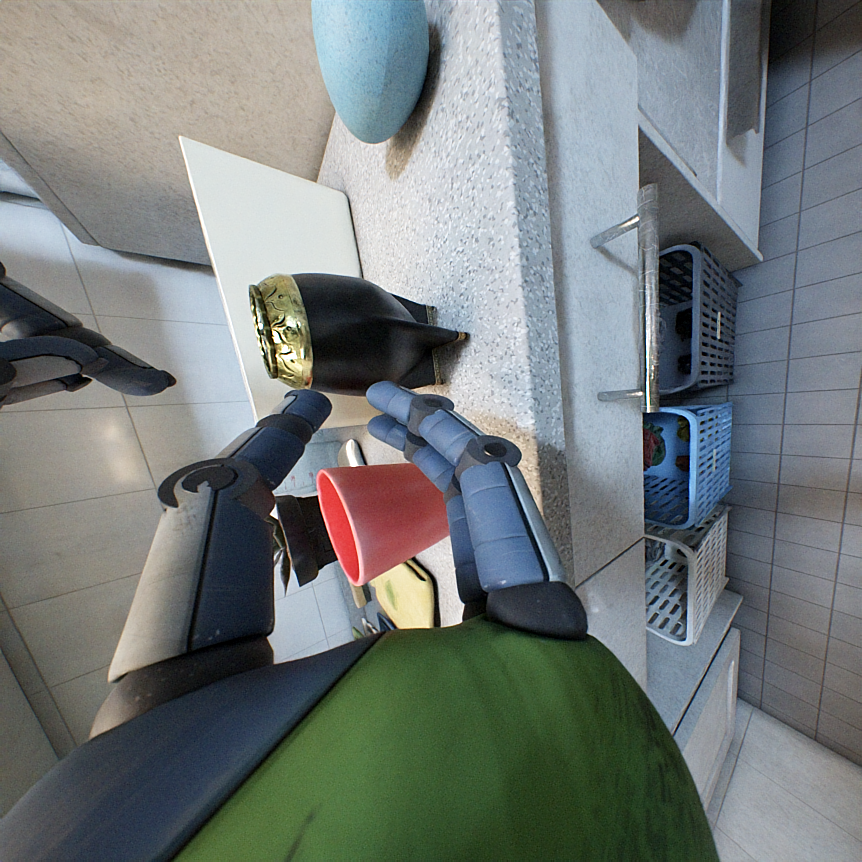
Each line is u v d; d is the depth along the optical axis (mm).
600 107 217
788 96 574
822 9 525
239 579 55
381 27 134
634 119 246
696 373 511
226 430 573
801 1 540
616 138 232
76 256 450
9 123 260
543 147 149
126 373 108
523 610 51
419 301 224
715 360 588
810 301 608
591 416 242
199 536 58
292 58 230
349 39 137
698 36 362
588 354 232
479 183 153
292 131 288
